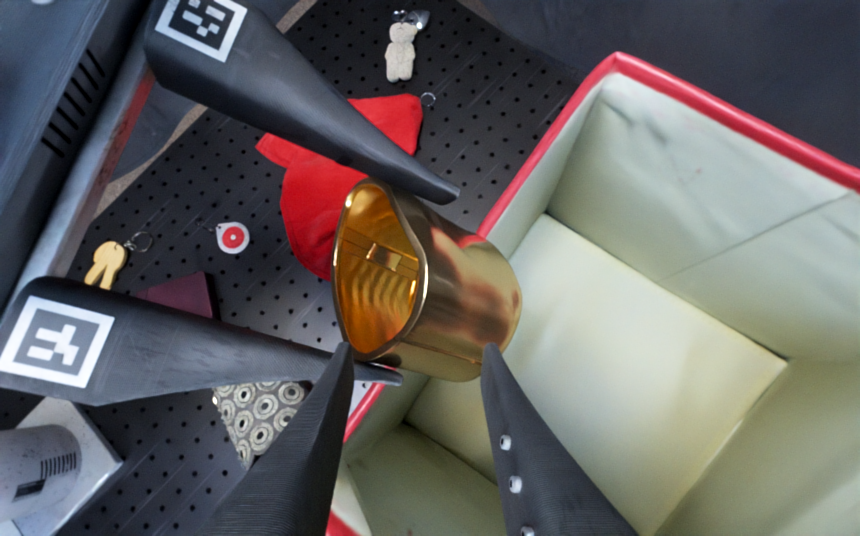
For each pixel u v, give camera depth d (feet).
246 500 0.210
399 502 0.835
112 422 1.643
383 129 1.676
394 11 1.889
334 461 0.285
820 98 1.176
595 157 0.979
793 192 0.718
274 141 1.782
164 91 1.753
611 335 1.364
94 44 0.329
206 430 1.598
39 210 0.337
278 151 1.792
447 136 1.738
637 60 0.707
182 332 0.352
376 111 1.709
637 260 1.290
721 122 0.698
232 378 0.368
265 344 0.382
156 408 1.636
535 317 1.387
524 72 1.759
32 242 0.343
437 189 0.471
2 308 0.335
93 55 0.333
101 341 0.327
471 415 1.425
